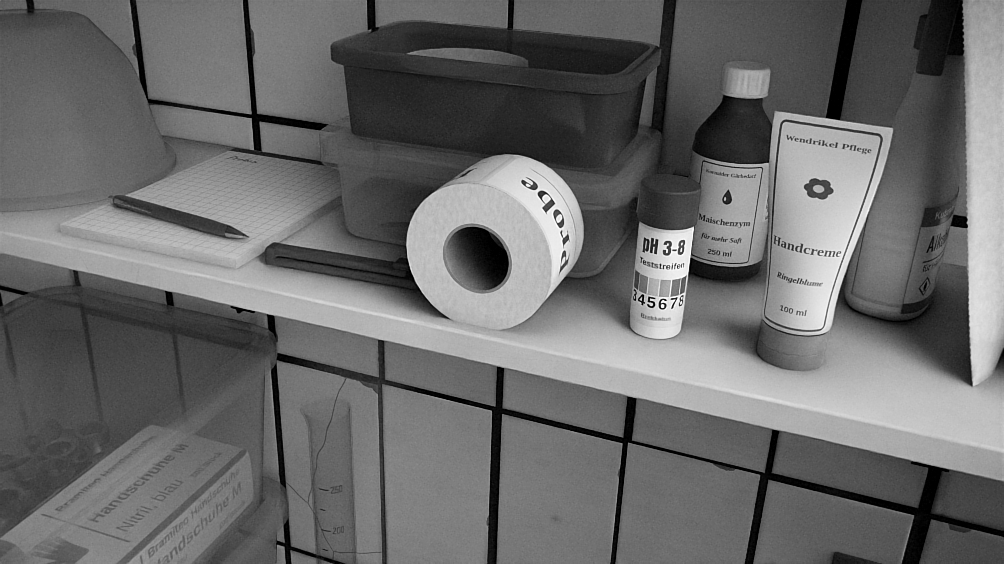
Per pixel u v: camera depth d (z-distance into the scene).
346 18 0.789
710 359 0.538
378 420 0.948
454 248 0.566
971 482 0.740
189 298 0.978
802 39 0.663
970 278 0.509
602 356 0.537
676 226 0.526
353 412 0.953
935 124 0.553
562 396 0.852
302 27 0.807
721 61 0.689
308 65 0.819
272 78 0.838
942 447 0.476
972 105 0.492
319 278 0.620
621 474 0.863
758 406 0.505
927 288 0.584
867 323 0.587
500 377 0.872
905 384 0.520
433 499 0.958
